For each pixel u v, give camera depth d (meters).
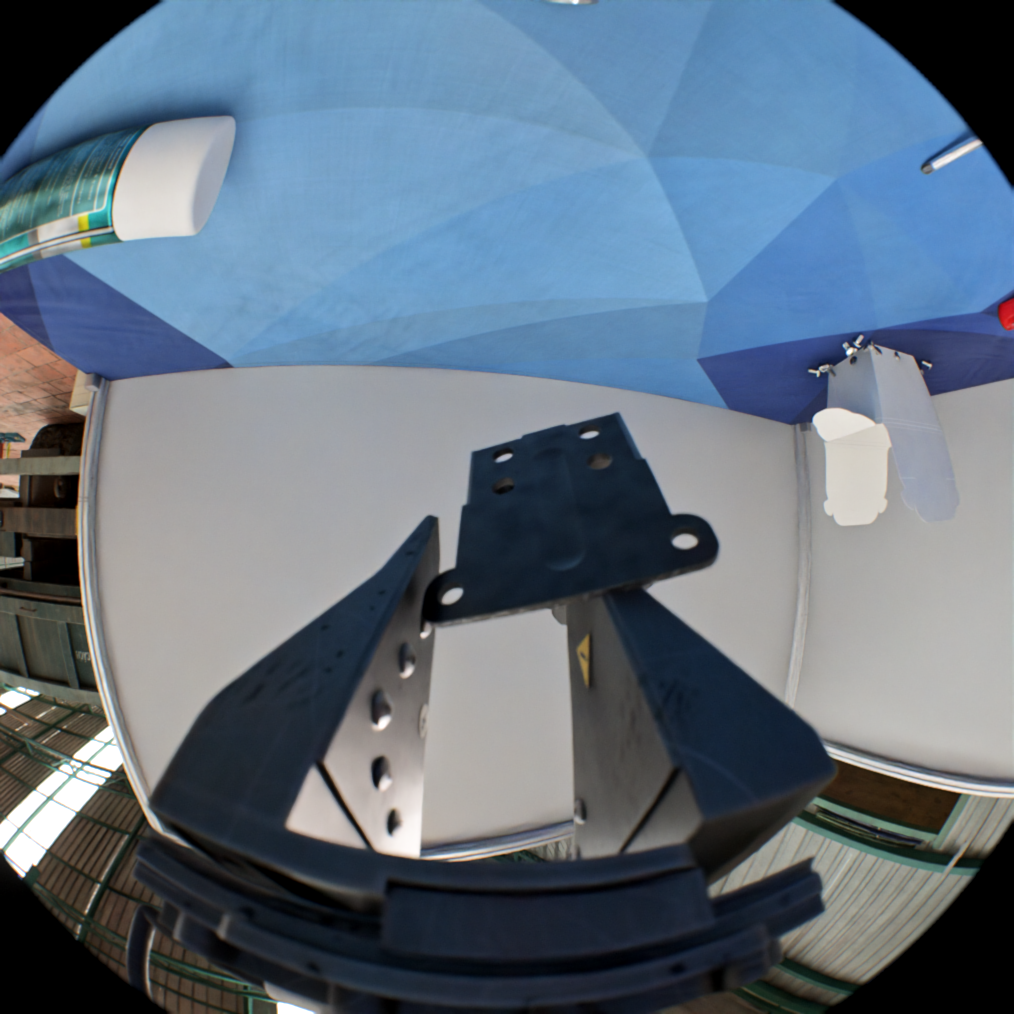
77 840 1.021
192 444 0.372
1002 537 0.213
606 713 0.061
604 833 0.054
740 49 0.052
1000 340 0.124
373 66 0.085
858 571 0.520
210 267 0.204
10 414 1.370
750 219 0.173
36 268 0.094
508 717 0.463
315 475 0.415
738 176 0.139
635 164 0.150
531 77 0.099
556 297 0.305
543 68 0.093
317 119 0.110
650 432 0.543
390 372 0.444
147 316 0.235
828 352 0.330
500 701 0.461
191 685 0.352
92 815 1.624
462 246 0.235
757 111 0.087
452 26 0.067
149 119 0.058
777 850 1.111
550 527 0.085
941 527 0.348
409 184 0.171
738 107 0.090
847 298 0.220
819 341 0.311
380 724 0.053
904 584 0.417
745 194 0.152
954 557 0.317
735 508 0.589
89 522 0.308
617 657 0.058
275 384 0.405
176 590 0.357
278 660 0.050
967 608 0.274
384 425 0.440
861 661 0.482
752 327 0.316
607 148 0.142
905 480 0.245
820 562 0.609
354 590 0.068
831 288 0.216
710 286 0.262
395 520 0.439
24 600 1.044
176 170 0.075
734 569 0.583
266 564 0.394
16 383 1.057
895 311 0.205
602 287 0.285
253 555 0.390
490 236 0.225
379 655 0.057
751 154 0.119
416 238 0.223
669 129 0.120
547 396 0.499
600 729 0.064
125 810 2.116
